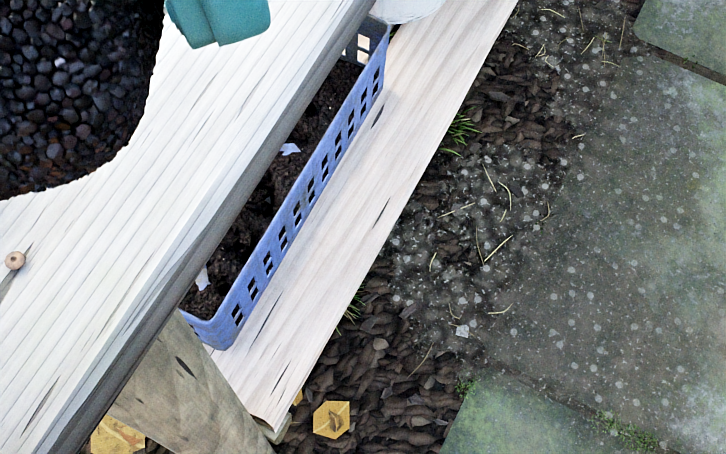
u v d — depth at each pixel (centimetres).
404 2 97.2
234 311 85.1
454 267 114.6
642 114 125.5
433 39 101.1
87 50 8.2
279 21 31.1
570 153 122.3
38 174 8.7
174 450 49.0
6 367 25.5
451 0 103.6
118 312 26.3
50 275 26.7
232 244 86.7
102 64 8.4
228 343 83.0
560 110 125.5
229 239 87.0
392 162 93.9
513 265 114.7
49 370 25.5
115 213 27.6
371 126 95.8
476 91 126.6
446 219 117.5
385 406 106.4
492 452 104.2
